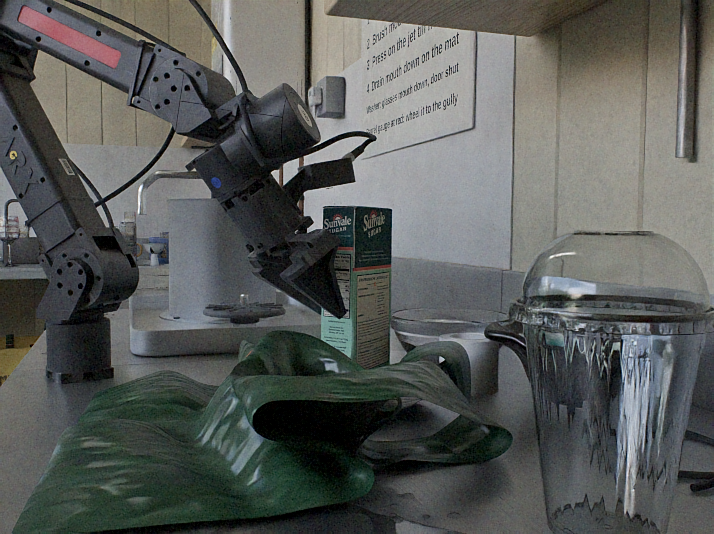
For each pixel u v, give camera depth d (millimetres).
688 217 624
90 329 677
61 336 669
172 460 413
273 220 638
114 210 3123
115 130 3108
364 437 443
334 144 1670
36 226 676
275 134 602
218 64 1878
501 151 927
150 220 3175
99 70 648
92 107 3072
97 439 426
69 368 671
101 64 647
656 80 659
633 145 690
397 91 1260
